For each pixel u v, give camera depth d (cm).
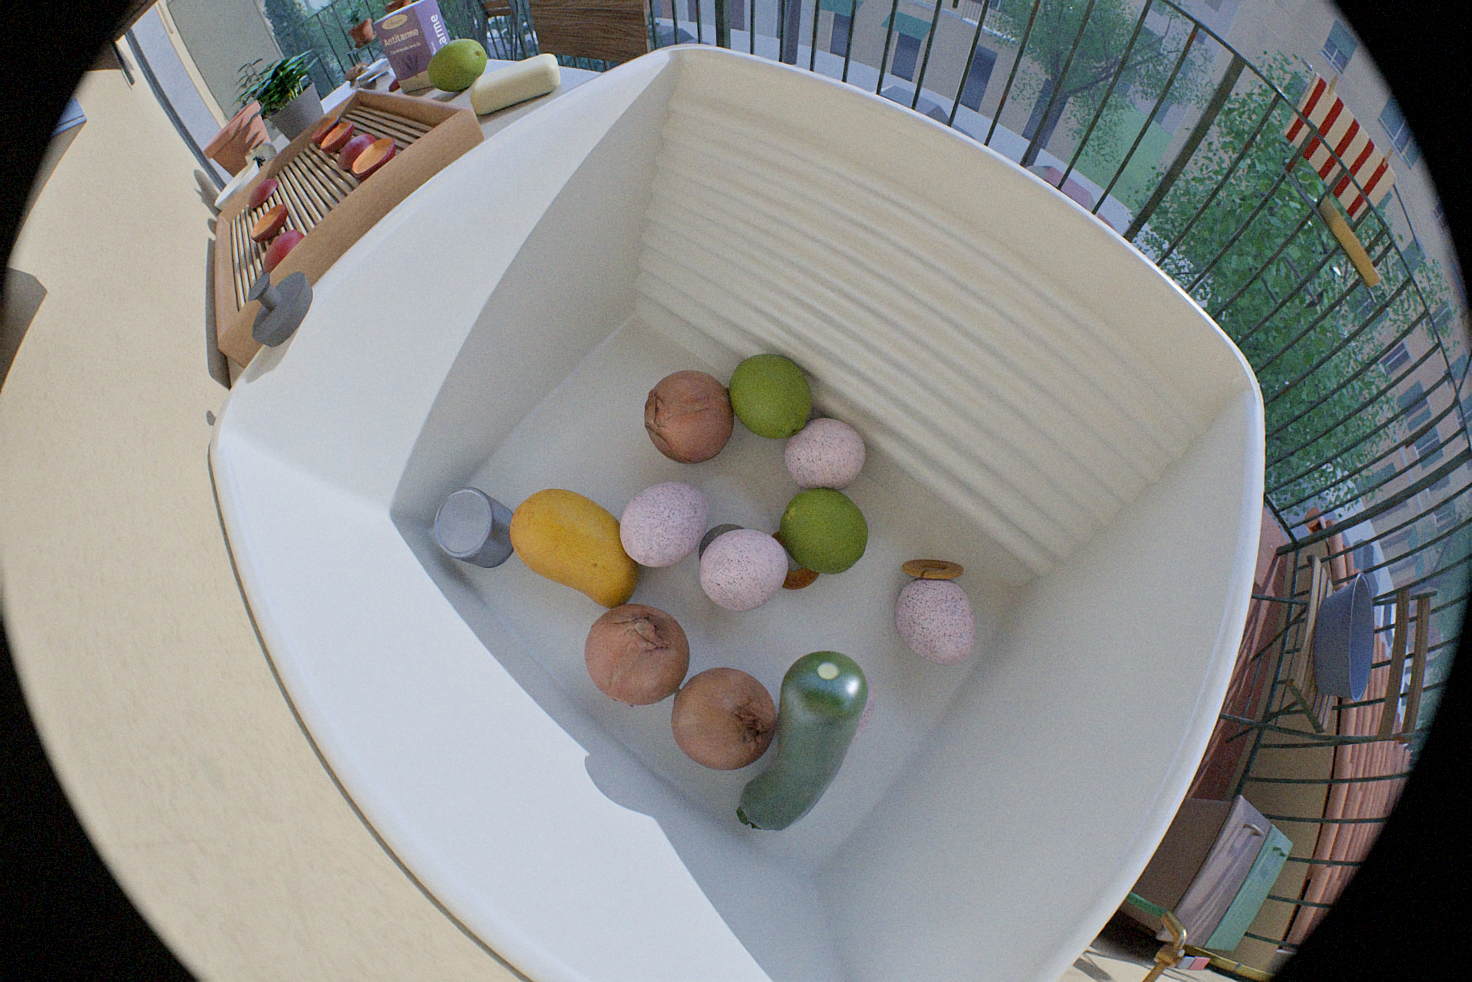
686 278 39.5
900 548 37.1
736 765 26.0
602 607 35.5
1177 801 8.4
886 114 22.9
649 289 42.5
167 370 13.4
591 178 30.1
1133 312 20.0
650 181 35.3
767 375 34.0
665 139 32.5
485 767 16.1
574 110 24.5
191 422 14.5
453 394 32.1
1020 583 34.6
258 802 5.9
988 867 14.1
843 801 29.3
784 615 35.3
